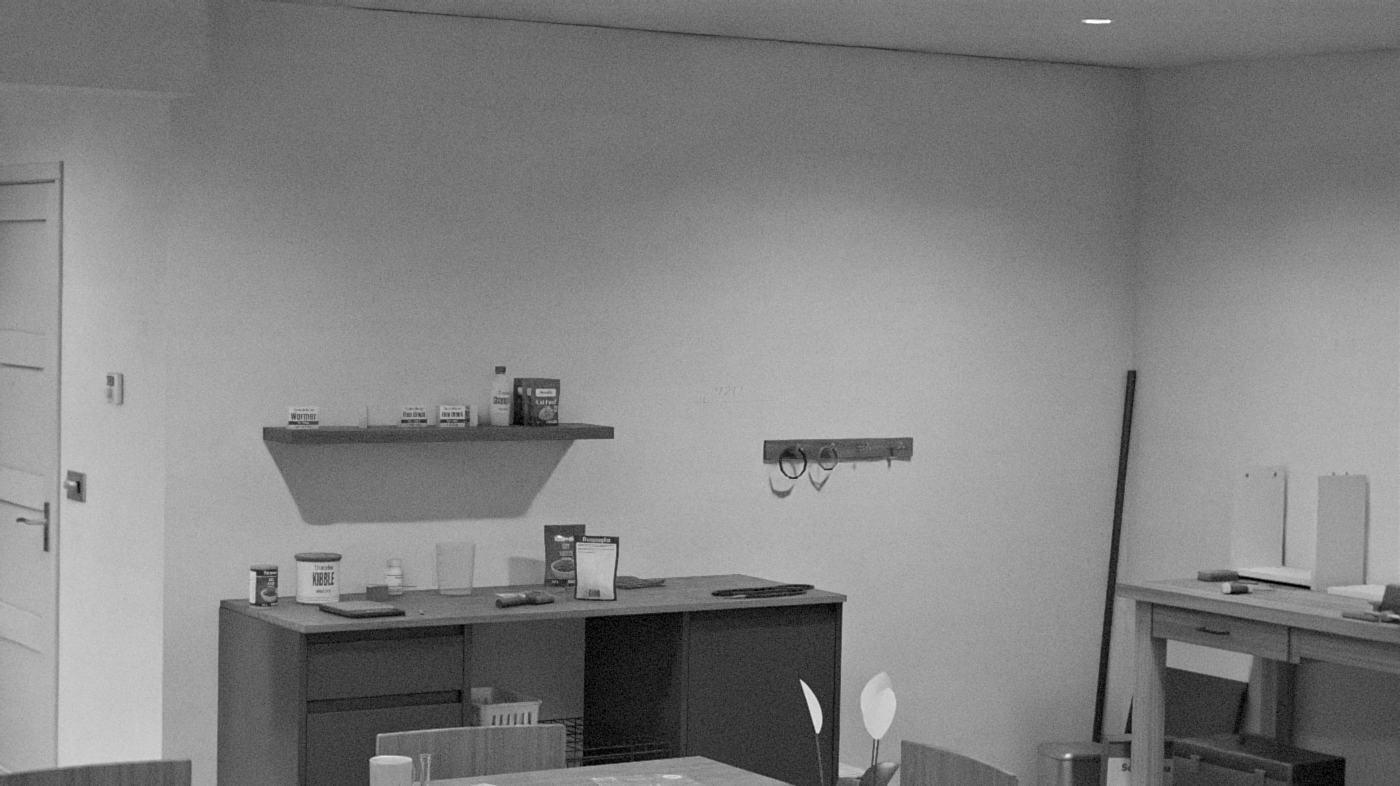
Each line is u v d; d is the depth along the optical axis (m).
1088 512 8.850
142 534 7.270
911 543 8.464
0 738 8.409
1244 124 8.460
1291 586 8.000
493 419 7.520
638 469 7.912
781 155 8.128
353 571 7.433
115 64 6.706
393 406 7.474
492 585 7.669
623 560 7.899
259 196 7.229
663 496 7.963
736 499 8.102
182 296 7.126
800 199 8.173
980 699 8.645
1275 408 8.350
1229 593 7.752
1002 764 8.707
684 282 7.965
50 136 7.909
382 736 5.659
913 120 8.387
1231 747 7.839
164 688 7.153
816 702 3.339
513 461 7.686
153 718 7.207
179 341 7.128
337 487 7.395
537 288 7.700
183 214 7.116
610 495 7.865
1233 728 8.436
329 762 6.824
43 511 7.991
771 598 7.516
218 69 7.148
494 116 7.598
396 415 7.480
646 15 7.389
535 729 5.820
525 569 7.724
